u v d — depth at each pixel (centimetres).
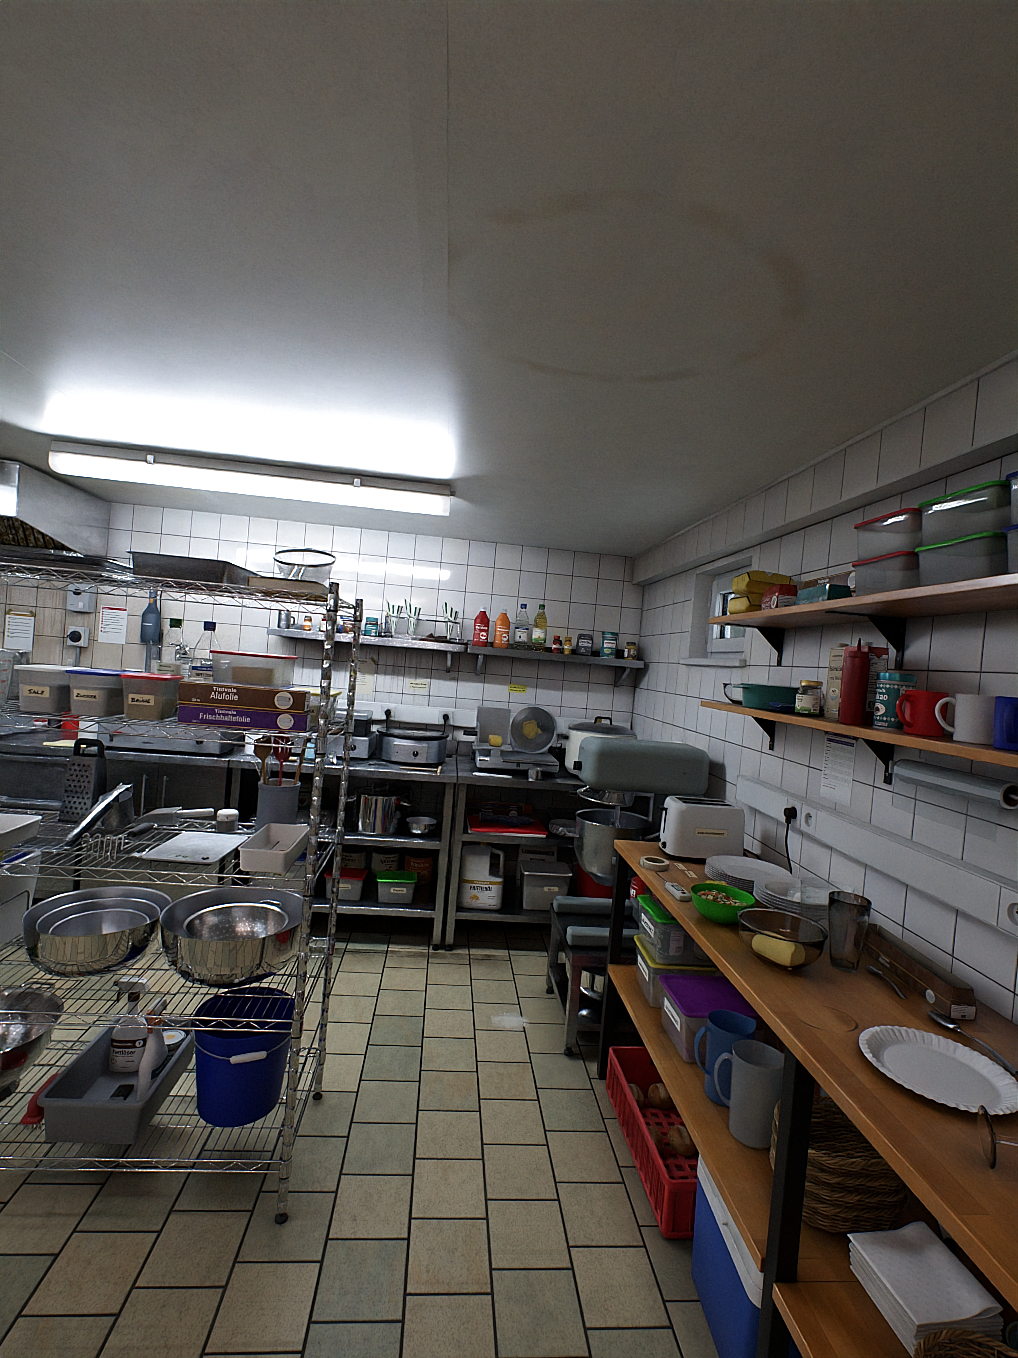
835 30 70.2
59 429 240.3
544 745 364.0
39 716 158.3
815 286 115.0
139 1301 143.8
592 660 370.7
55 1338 134.9
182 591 160.8
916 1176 84.3
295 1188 177.3
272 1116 203.4
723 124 83.3
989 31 68.8
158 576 167.9
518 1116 213.1
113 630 371.9
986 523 144.2
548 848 373.3
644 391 164.0
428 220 106.5
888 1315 109.7
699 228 102.8
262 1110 179.9
